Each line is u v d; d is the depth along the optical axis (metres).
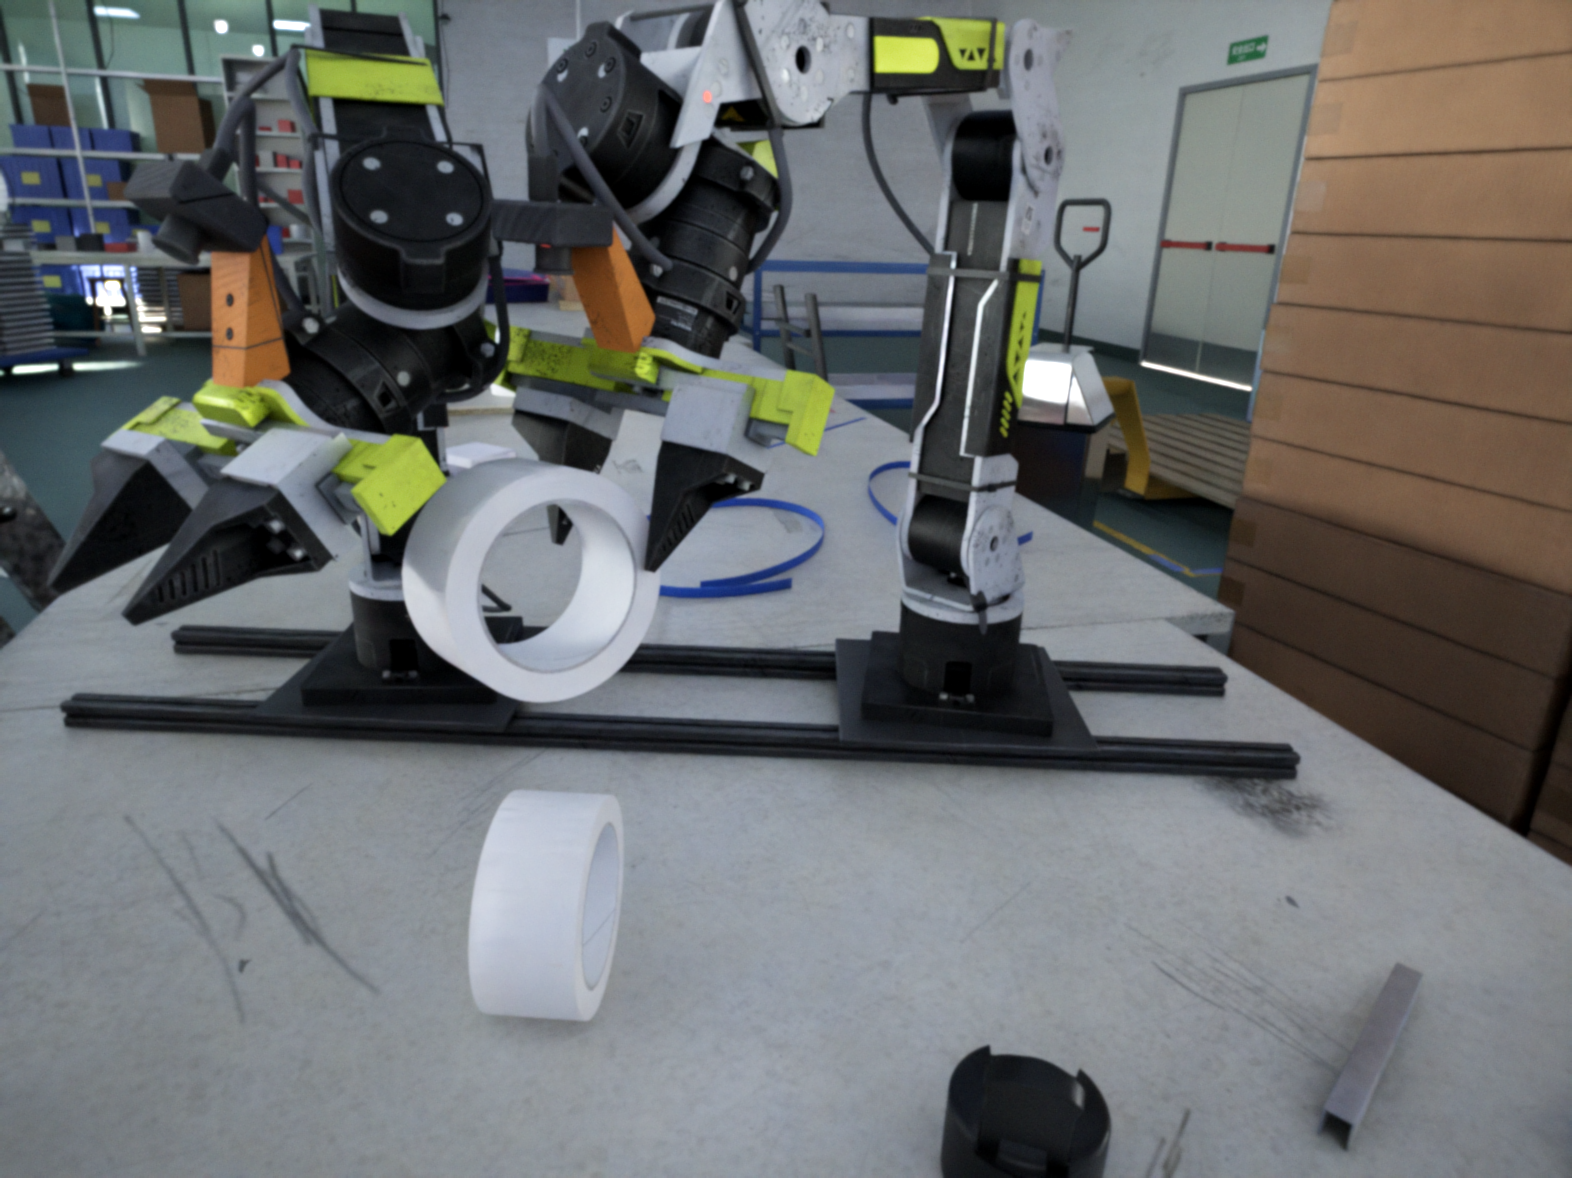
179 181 0.363
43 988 0.509
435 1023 0.495
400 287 0.412
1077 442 2.855
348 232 0.392
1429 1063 0.491
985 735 0.737
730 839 0.650
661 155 0.435
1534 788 1.541
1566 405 1.408
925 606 0.752
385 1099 0.452
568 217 0.396
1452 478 1.562
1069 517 2.933
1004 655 0.761
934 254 0.693
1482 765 1.569
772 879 0.612
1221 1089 0.472
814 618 1.015
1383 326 1.633
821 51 0.479
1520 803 1.537
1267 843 0.665
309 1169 0.418
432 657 0.771
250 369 0.403
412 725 0.731
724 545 1.231
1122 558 1.233
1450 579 1.580
